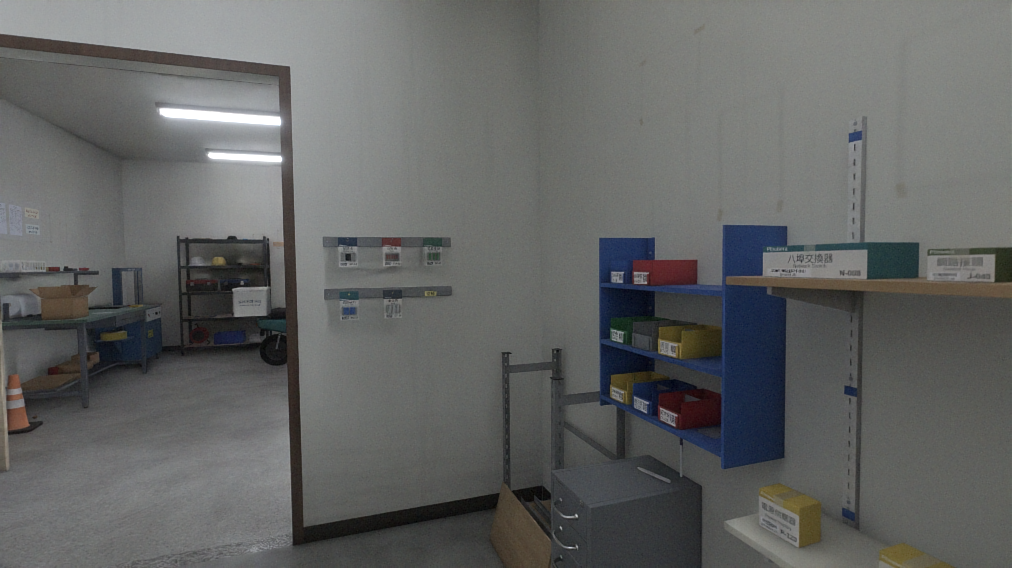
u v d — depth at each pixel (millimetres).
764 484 1354
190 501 2827
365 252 2437
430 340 2562
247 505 2773
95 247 6715
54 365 5653
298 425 2356
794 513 1035
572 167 2372
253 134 6301
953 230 929
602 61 2091
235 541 2411
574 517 1521
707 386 1551
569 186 2406
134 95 4825
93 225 6674
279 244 8385
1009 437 860
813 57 1187
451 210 2574
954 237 928
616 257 1777
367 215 2434
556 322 2584
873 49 1057
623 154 1960
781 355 1273
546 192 2662
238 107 5224
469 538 2415
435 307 2564
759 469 1369
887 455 1050
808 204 1209
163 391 5337
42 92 4715
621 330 1667
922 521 991
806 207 1214
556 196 2546
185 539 2434
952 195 929
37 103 5027
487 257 2649
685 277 1544
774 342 1264
